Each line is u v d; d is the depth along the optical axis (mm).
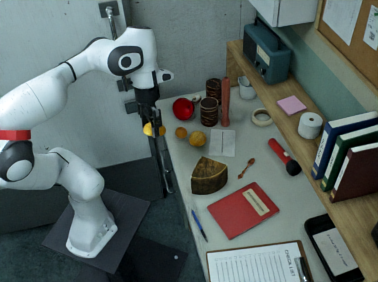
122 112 1674
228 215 1226
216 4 1501
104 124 1698
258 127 1530
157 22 1494
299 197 1271
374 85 886
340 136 846
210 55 1678
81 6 1277
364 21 865
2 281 1898
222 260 1120
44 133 1645
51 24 1295
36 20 1269
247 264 1105
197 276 1874
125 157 1889
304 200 1260
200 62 1692
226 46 1576
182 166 1407
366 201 953
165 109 1648
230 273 1088
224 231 1184
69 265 1955
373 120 885
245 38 1402
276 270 1084
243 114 1592
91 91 1550
